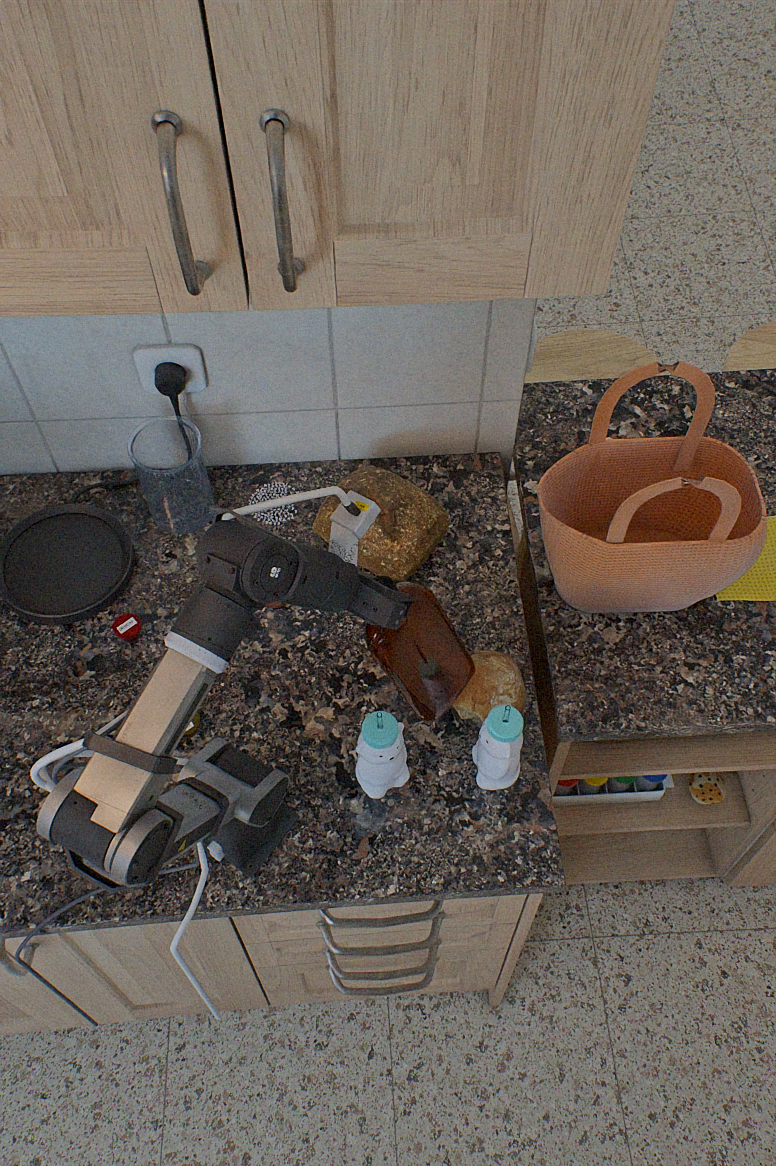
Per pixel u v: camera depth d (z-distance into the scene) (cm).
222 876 127.5
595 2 71.2
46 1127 195.8
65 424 149.8
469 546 152.5
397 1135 195.3
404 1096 198.4
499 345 142.8
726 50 364.6
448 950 167.7
